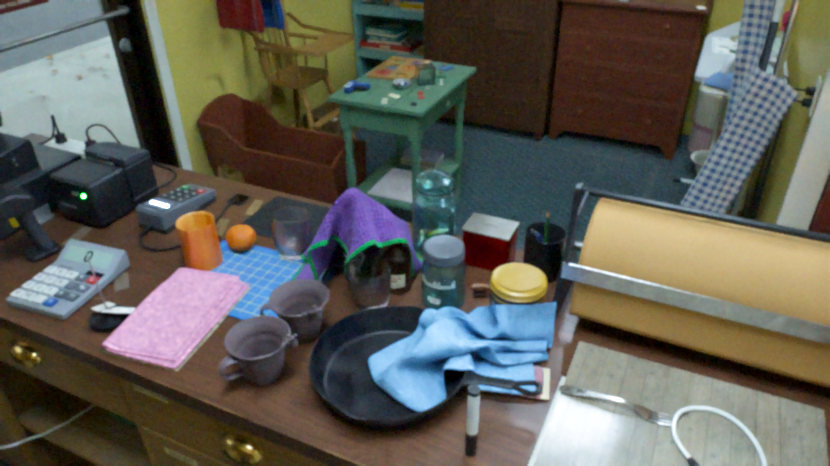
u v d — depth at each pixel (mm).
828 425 978
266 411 1018
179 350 1116
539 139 4113
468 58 4023
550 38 3734
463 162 3877
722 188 2321
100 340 1163
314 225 1485
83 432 1621
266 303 1137
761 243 1011
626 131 3900
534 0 3669
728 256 1009
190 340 1137
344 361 1104
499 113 4121
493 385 991
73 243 1359
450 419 1000
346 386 1055
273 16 3186
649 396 1033
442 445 958
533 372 1065
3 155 1443
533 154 3960
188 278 1290
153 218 1451
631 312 1089
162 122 3116
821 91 1938
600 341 1146
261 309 1133
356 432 981
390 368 1029
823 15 2322
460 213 3371
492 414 1008
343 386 1055
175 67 3077
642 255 1050
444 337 1046
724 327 1028
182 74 3129
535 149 4020
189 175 1713
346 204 1209
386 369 1040
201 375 1086
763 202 2756
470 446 926
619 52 3682
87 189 1422
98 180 1442
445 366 1023
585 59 3792
